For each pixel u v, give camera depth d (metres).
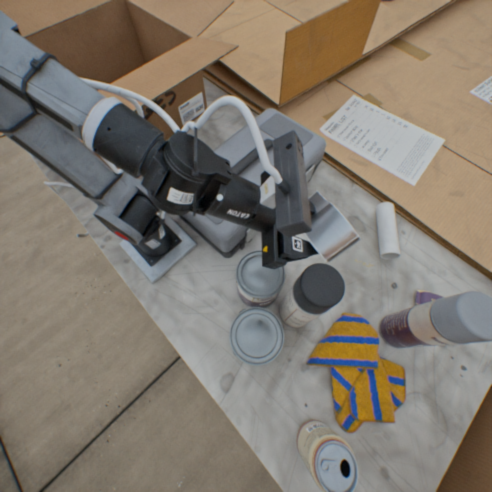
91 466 1.096
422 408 0.444
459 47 0.878
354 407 0.438
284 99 0.665
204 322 0.507
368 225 0.602
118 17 0.695
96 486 1.068
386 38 0.810
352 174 0.646
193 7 0.627
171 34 0.642
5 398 1.203
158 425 1.157
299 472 0.407
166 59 0.540
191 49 0.549
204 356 0.480
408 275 0.549
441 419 0.438
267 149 0.541
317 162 0.603
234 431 1.148
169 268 0.548
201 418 1.169
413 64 0.839
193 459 1.105
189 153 0.248
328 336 0.480
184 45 0.569
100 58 0.721
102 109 0.225
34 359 1.274
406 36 0.910
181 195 0.261
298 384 0.460
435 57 0.855
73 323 1.348
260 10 0.887
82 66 0.700
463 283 0.541
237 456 1.109
